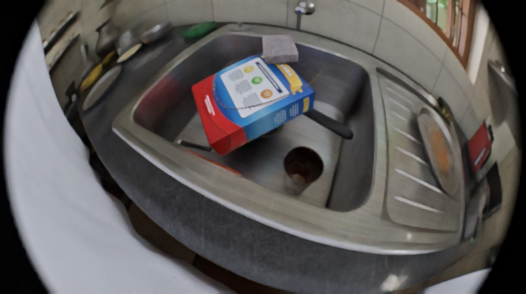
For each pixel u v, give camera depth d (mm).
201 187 184
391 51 356
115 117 259
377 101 271
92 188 157
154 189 183
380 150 211
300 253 148
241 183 190
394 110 270
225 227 164
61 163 73
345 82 415
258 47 445
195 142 427
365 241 144
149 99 305
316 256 145
